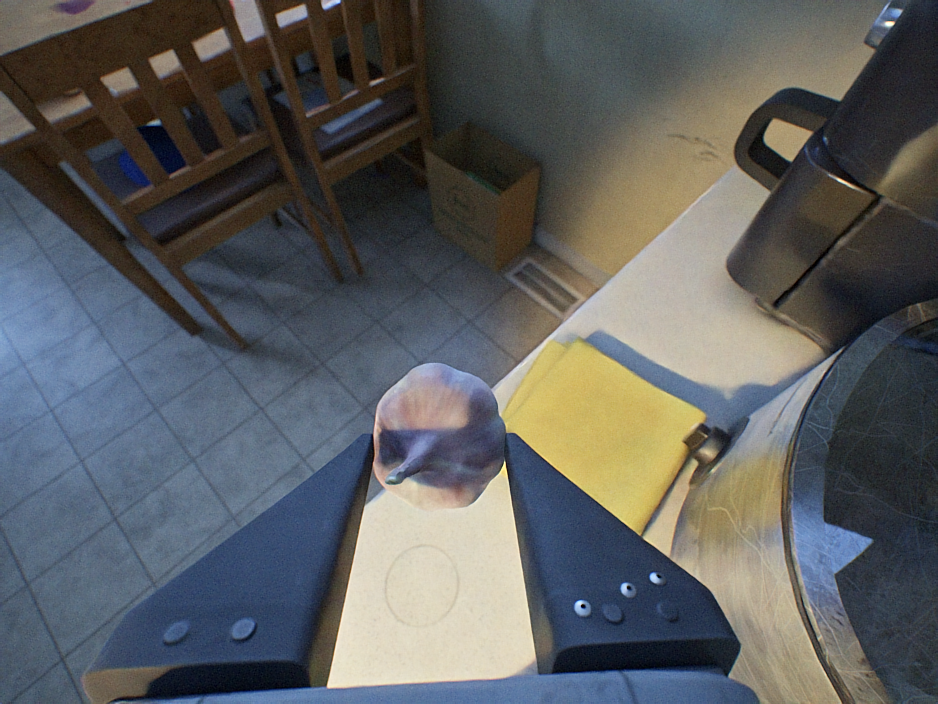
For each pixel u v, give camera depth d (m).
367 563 0.366
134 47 0.827
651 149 1.160
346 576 0.120
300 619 0.092
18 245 1.720
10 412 1.391
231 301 1.603
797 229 0.396
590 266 1.614
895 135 0.312
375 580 0.360
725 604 0.260
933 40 0.279
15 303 1.589
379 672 0.331
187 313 1.458
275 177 1.274
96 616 1.129
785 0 0.793
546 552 0.112
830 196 0.362
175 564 1.189
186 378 1.454
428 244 1.744
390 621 0.347
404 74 1.279
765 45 0.854
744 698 0.083
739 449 0.308
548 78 1.247
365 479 0.147
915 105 0.296
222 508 1.259
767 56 0.862
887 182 0.330
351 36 1.093
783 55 0.844
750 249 0.444
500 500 0.392
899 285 0.368
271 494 1.279
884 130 0.317
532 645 0.340
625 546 0.114
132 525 1.235
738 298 0.501
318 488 0.131
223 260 1.695
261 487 1.288
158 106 0.925
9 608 1.136
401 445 0.160
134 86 0.959
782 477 0.232
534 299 1.622
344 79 1.464
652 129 1.123
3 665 1.078
